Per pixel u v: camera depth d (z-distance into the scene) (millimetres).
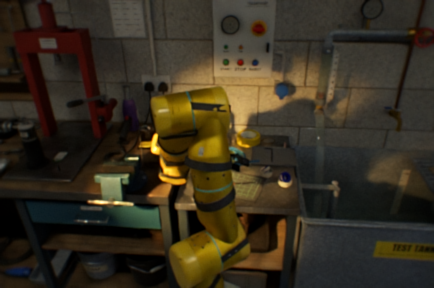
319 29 1636
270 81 1780
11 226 2330
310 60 1709
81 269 2025
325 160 1944
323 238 1472
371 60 1686
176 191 1835
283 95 1749
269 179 1580
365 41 1647
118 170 1357
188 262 898
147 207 1490
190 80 1816
